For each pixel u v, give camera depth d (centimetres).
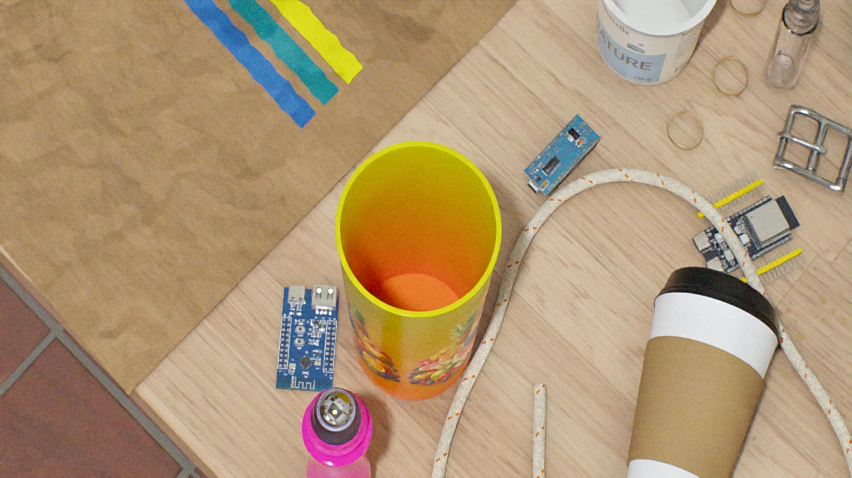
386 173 108.8
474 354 117.1
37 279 118.0
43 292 117.7
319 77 122.3
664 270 118.9
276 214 119.3
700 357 110.6
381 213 111.8
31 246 118.6
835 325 118.0
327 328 117.2
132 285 117.9
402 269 117.8
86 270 118.1
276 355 116.8
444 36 123.3
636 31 117.4
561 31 123.8
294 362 116.5
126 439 193.8
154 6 123.7
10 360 196.2
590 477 114.8
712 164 121.2
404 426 115.6
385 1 124.1
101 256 118.4
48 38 122.9
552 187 119.4
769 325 112.0
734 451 111.2
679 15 124.0
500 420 115.8
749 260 118.2
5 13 123.4
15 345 196.7
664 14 124.0
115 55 122.6
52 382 195.5
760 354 111.9
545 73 122.9
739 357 111.1
